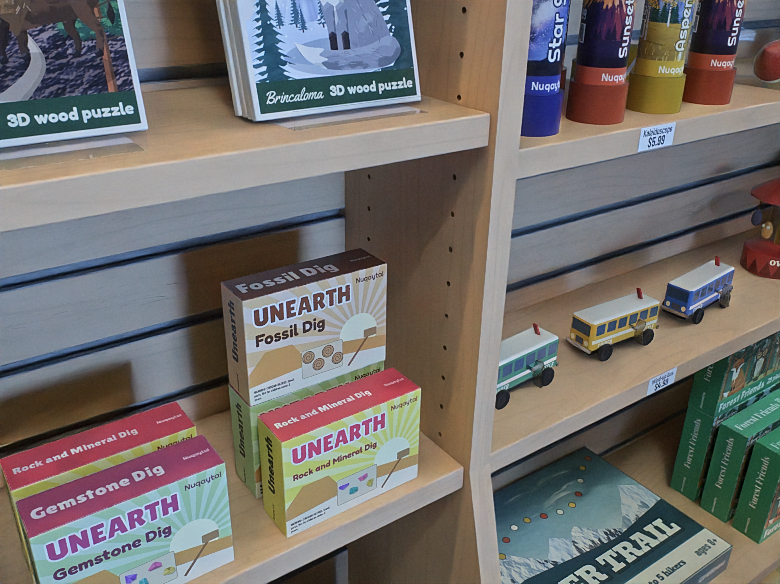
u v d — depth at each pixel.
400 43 0.543
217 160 0.432
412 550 0.811
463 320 0.635
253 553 0.583
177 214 0.654
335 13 0.510
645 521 1.049
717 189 1.163
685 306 0.928
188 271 0.680
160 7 0.582
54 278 0.614
